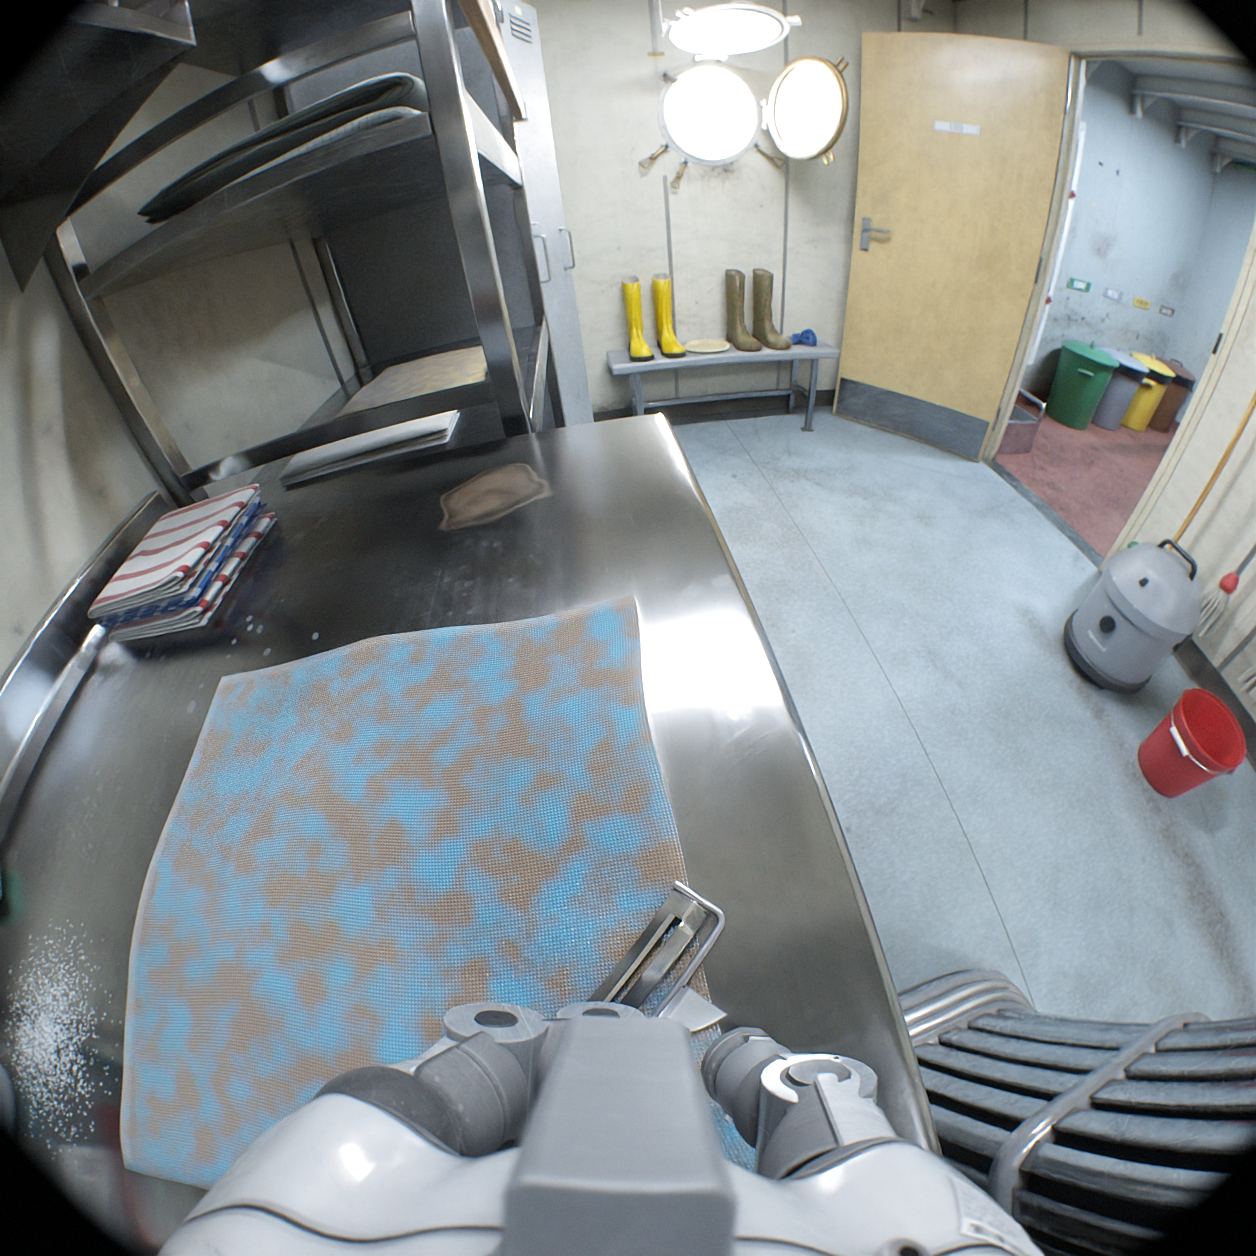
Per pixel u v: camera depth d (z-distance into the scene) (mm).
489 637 270
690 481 371
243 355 584
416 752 220
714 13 906
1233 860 644
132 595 281
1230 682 902
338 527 383
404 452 571
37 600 254
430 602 299
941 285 1667
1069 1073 247
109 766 215
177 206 303
